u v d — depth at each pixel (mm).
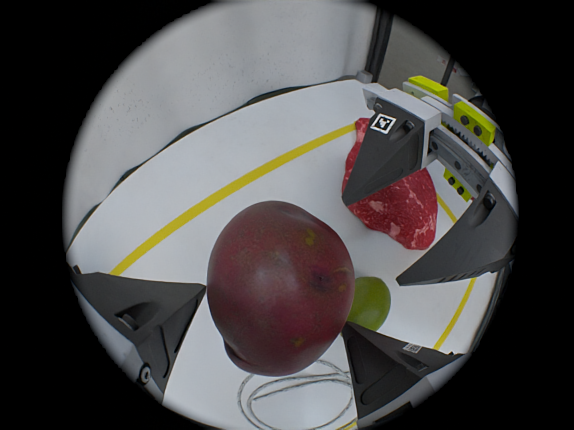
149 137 263
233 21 172
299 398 145
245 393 146
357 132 311
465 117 53
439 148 82
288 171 281
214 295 62
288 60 333
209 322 186
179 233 233
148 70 162
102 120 155
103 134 178
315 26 251
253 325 55
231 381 153
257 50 274
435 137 84
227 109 344
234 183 269
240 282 57
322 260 65
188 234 233
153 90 203
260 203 84
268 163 286
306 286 59
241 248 62
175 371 146
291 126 329
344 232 242
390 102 91
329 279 65
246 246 62
